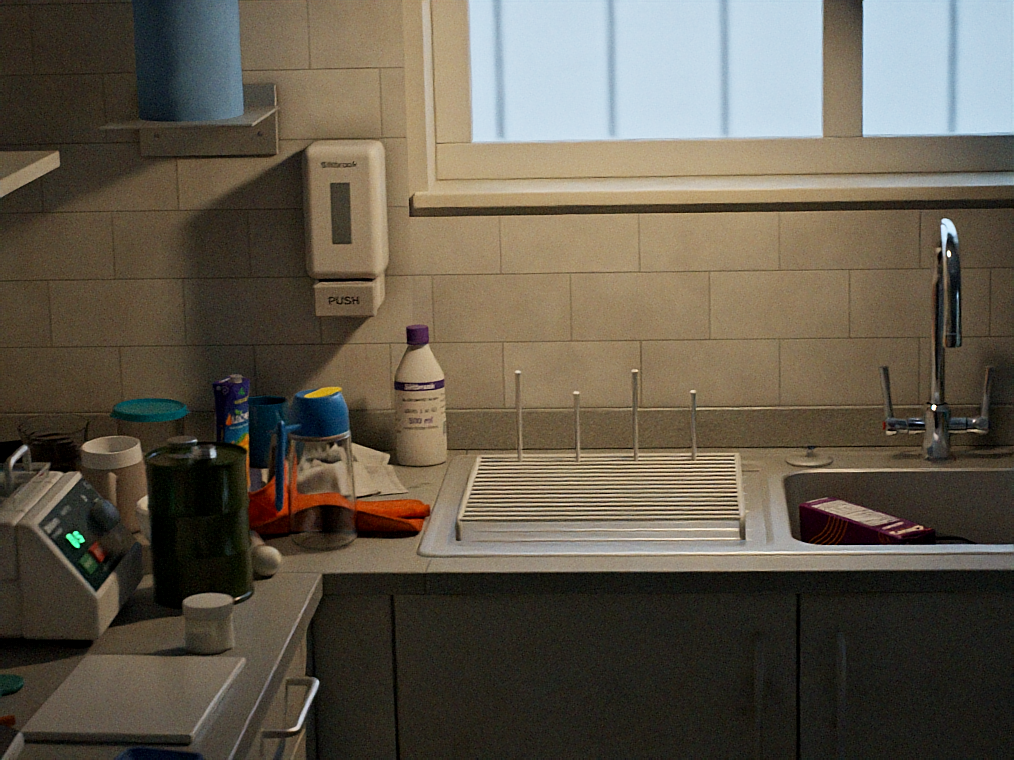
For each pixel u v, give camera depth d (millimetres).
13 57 3512
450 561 3034
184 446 2881
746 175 3609
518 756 3059
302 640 2970
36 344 3601
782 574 2965
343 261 3447
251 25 3479
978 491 3407
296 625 2805
